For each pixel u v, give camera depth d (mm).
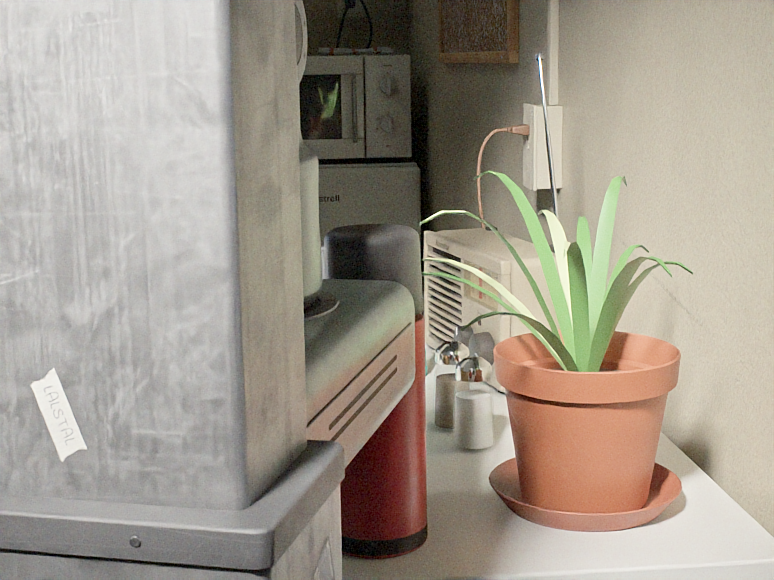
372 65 2907
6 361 467
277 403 489
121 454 463
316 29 3319
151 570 452
